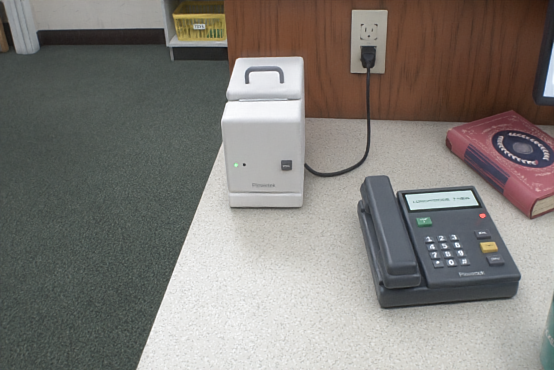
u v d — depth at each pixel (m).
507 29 1.044
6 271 2.036
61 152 2.691
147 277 1.978
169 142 2.710
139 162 2.581
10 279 2.001
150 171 2.517
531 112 1.117
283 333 0.738
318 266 0.835
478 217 0.838
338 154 1.074
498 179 0.946
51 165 2.602
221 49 3.425
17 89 3.301
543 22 1.028
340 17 1.081
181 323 0.760
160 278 1.971
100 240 2.152
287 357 0.707
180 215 2.252
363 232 0.860
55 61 3.611
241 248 0.875
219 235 0.902
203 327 0.752
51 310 1.872
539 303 0.753
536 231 0.870
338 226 0.905
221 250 0.874
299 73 0.959
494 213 0.910
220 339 0.735
